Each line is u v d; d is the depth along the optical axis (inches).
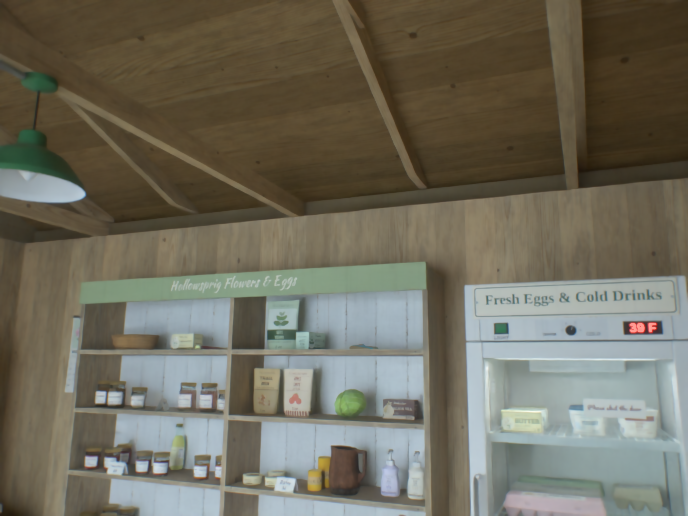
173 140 79.82
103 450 117.80
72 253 136.21
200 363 116.08
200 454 112.15
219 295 103.00
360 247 107.97
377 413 100.20
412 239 104.33
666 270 87.73
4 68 57.30
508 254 97.26
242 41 84.97
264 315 111.95
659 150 91.70
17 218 141.63
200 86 94.22
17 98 103.47
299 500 102.67
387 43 81.53
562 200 95.54
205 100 96.89
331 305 107.42
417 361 99.23
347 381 103.41
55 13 85.52
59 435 127.31
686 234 87.61
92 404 115.97
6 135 111.38
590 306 66.85
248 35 83.86
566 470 84.51
